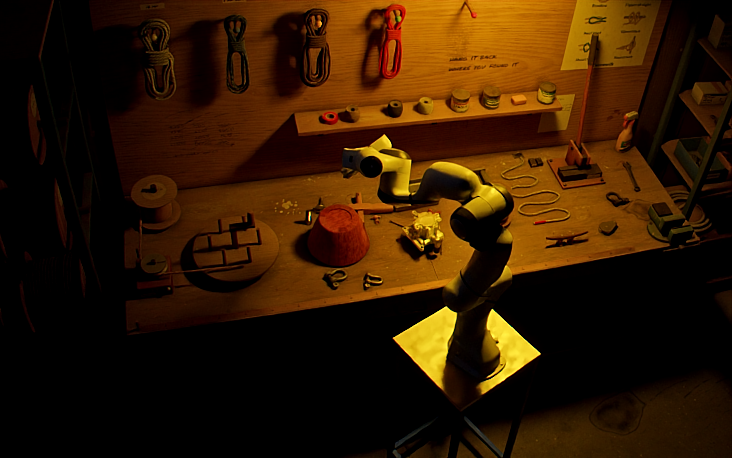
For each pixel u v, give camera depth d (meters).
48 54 2.447
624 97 3.800
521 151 3.737
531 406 3.707
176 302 2.643
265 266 2.810
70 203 2.325
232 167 3.111
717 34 3.635
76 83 2.572
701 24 3.637
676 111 4.055
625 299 4.111
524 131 3.678
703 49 3.835
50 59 2.463
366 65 3.075
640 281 4.504
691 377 4.042
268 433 3.260
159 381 2.756
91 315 2.753
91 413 3.066
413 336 2.755
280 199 3.158
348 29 2.934
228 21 2.630
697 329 4.310
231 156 3.074
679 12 3.609
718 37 3.630
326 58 2.902
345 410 3.455
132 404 3.167
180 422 2.968
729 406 3.942
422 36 3.100
